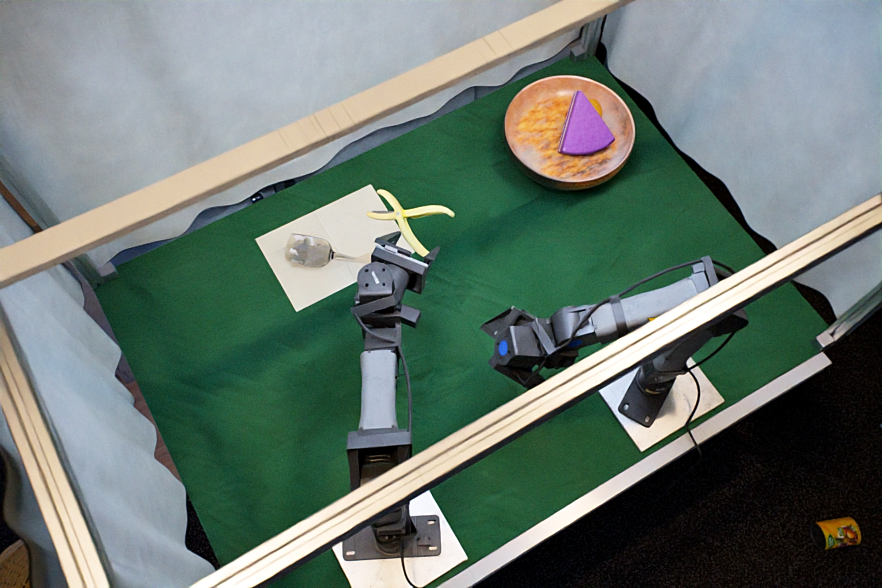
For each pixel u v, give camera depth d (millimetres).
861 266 1670
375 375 1293
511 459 1646
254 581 734
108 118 1490
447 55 975
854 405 2586
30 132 1445
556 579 2348
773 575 2365
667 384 1640
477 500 1610
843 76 1467
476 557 1565
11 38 1283
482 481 1626
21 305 1213
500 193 1917
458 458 783
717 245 1865
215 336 1751
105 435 1219
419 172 1939
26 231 1531
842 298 1757
